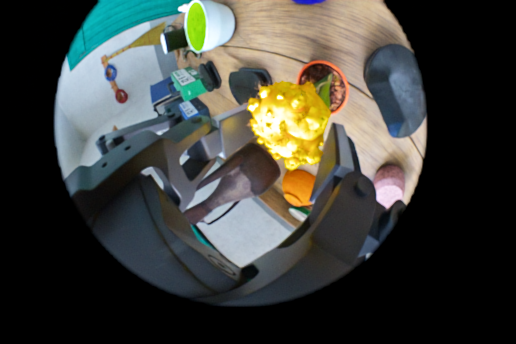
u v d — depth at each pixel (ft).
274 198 1.164
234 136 0.193
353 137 0.337
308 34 0.301
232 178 0.856
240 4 0.402
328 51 0.283
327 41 0.262
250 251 0.730
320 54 0.315
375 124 0.229
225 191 0.824
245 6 0.395
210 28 0.408
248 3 0.372
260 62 0.564
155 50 2.737
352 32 0.165
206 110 1.616
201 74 0.941
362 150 0.308
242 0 0.376
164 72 3.473
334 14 0.172
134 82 2.759
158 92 2.644
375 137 0.238
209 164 0.166
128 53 2.040
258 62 0.574
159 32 2.300
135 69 2.555
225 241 0.834
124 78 2.374
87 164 0.984
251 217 1.080
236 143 0.203
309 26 0.276
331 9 0.166
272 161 0.910
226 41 0.604
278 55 0.463
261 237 0.871
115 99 2.393
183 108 1.689
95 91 1.546
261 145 0.993
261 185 0.817
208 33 0.425
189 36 0.563
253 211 1.138
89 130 1.644
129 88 2.702
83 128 1.345
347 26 0.166
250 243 0.816
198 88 1.212
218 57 0.821
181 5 2.211
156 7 1.689
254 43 0.517
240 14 0.450
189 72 1.251
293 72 0.454
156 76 3.319
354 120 0.312
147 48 2.476
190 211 0.699
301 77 0.322
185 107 1.706
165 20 2.270
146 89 3.264
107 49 1.299
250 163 0.875
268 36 0.435
